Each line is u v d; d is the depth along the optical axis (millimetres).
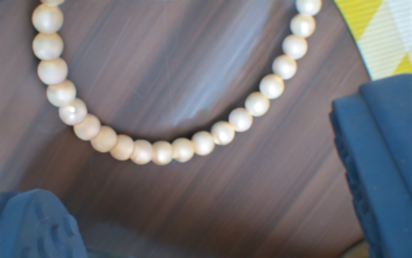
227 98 149
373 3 153
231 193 167
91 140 133
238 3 136
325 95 165
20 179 133
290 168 173
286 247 193
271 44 146
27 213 73
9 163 130
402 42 166
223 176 162
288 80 155
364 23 155
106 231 153
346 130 62
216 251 177
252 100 146
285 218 184
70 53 123
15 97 123
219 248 177
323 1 147
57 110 129
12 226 71
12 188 134
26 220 72
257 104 146
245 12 138
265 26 143
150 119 141
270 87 145
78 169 139
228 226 174
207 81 143
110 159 142
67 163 137
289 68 143
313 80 159
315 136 171
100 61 128
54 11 111
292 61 144
